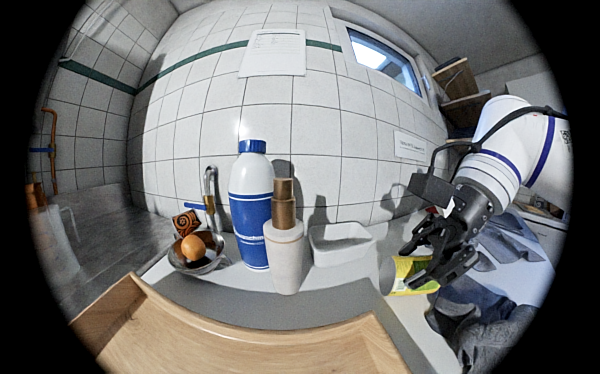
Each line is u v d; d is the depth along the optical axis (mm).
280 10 204
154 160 242
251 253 167
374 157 331
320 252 180
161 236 172
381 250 222
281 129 293
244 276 161
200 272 110
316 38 256
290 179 132
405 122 334
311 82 283
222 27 190
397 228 304
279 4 191
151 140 228
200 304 71
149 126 215
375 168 336
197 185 282
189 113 248
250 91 268
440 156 396
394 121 327
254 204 161
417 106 335
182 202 279
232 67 246
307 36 251
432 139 369
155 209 261
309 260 226
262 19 210
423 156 360
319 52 268
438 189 71
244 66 246
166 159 253
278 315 93
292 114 291
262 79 267
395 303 76
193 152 269
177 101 231
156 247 127
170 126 240
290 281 127
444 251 56
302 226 140
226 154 285
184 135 256
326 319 85
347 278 162
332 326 55
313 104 293
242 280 150
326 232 278
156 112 214
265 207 171
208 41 199
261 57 248
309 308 107
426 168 379
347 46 331
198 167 277
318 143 308
